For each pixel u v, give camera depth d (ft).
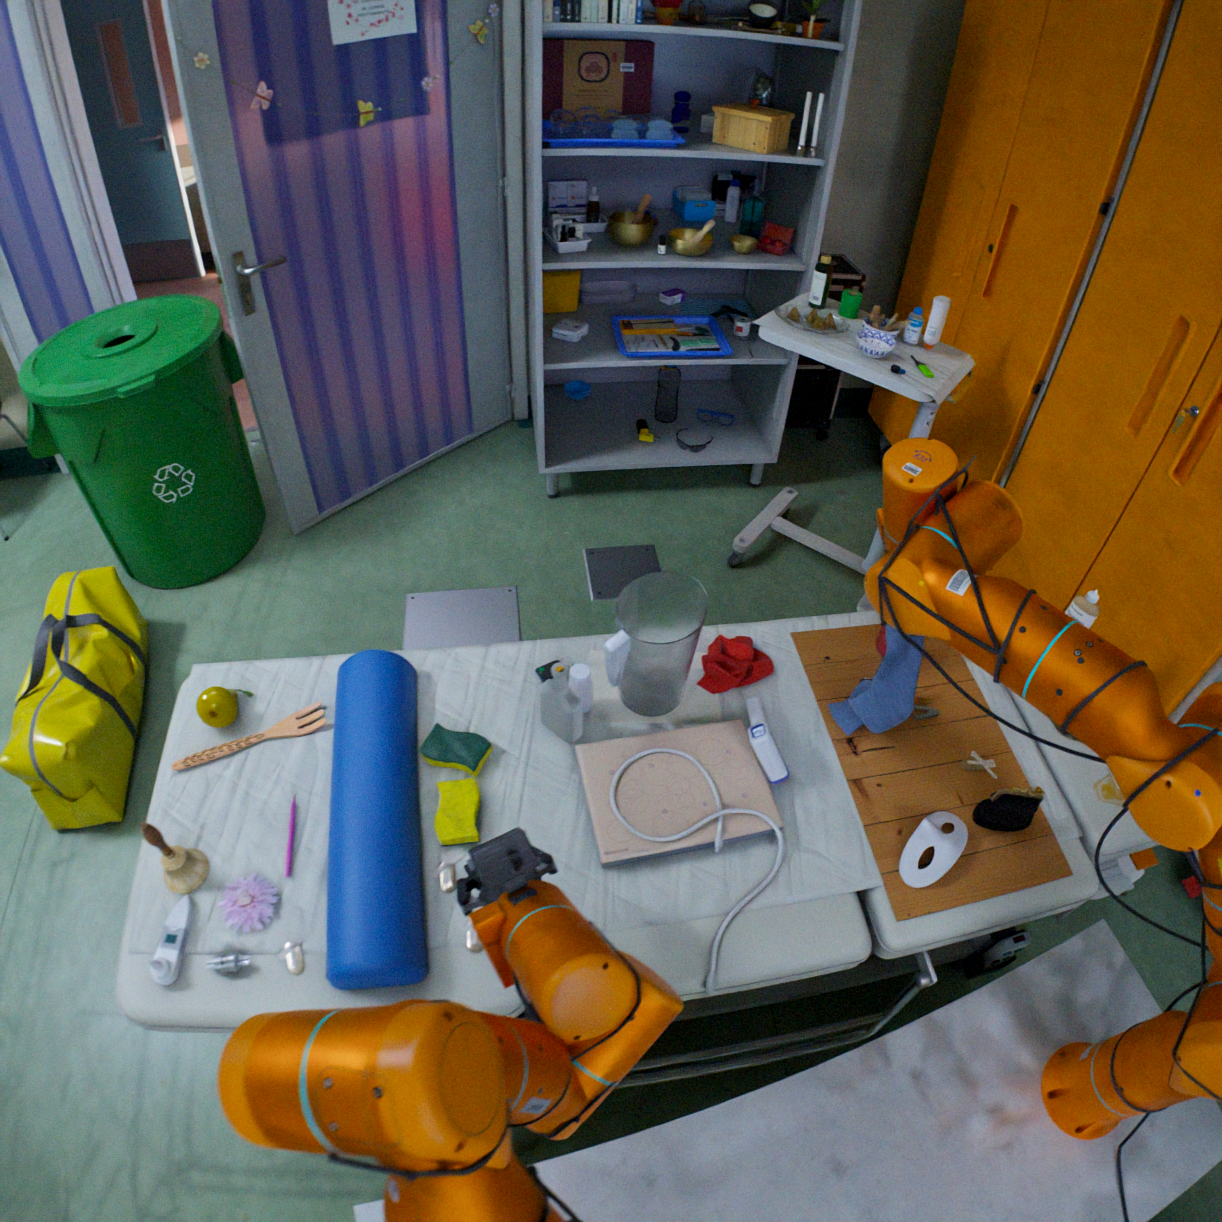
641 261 7.367
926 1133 2.937
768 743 3.915
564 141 6.383
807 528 9.275
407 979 3.126
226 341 7.333
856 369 6.383
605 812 3.807
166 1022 2.936
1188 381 4.715
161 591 7.988
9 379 8.702
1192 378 4.676
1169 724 2.045
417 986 3.188
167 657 7.307
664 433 9.649
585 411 9.948
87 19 10.588
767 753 3.938
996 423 7.280
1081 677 2.199
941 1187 2.746
